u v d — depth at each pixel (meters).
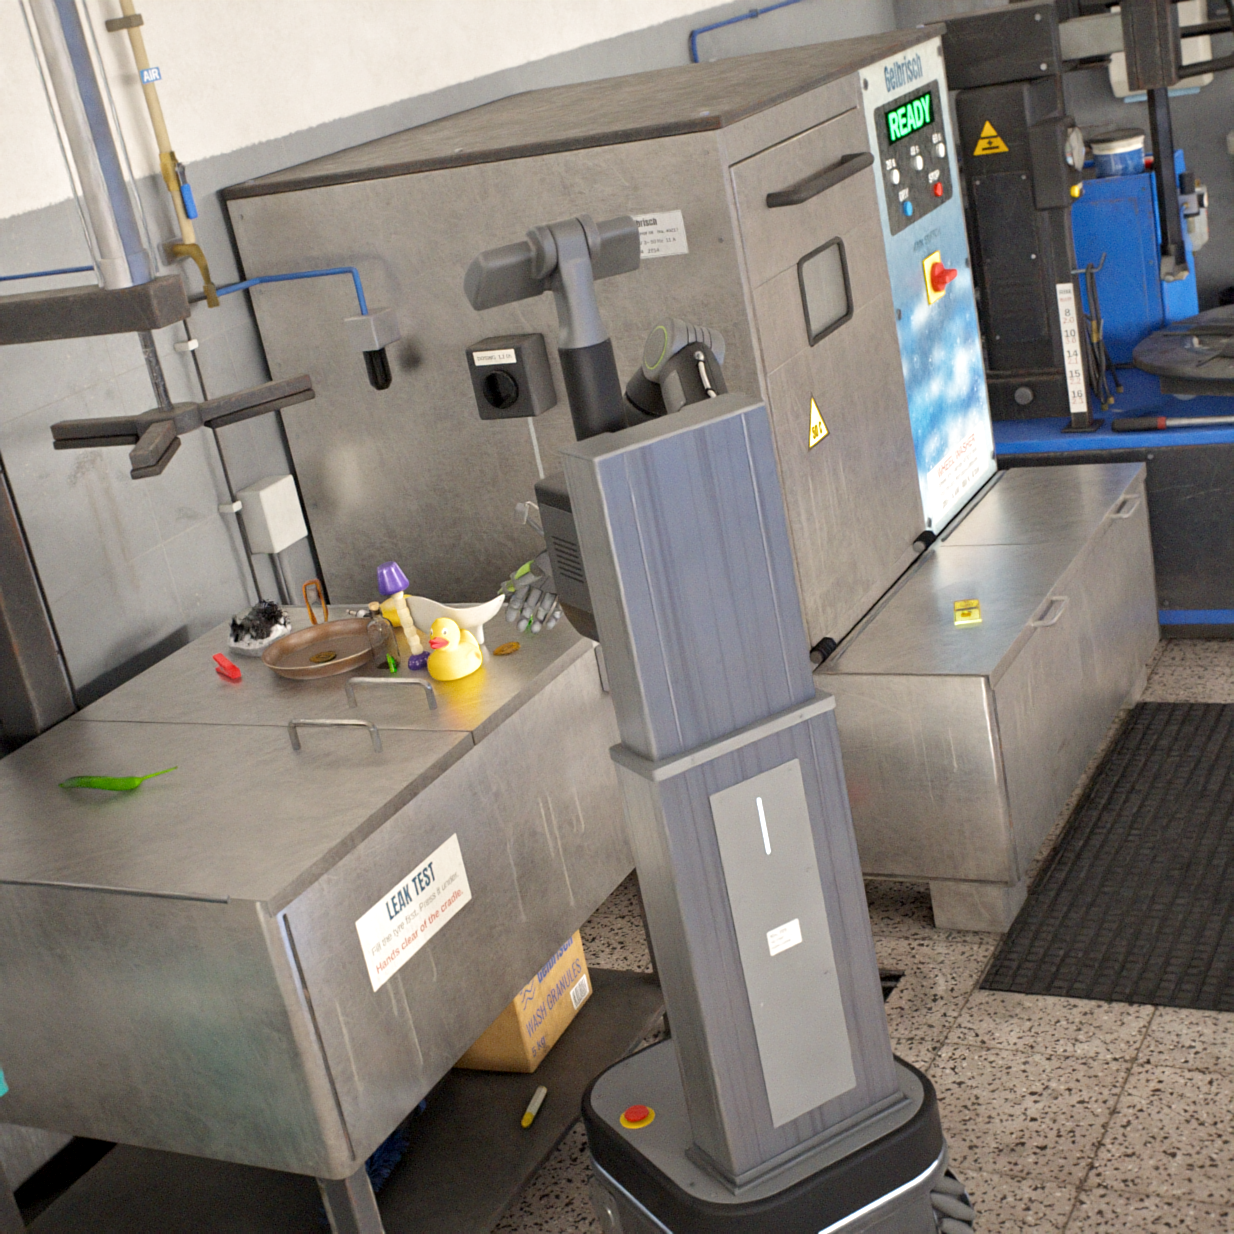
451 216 3.254
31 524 3.079
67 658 3.145
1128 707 4.077
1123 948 3.194
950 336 3.902
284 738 2.724
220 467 3.473
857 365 3.459
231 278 3.501
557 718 2.824
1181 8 5.864
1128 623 3.905
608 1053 3.026
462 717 2.667
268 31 3.595
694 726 2.245
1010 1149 2.769
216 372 3.465
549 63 4.477
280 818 2.459
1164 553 4.265
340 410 3.523
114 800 2.627
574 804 2.865
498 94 4.285
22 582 2.929
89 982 2.459
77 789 2.693
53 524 3.120
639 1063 2.714
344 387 3.498
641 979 3.220
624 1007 3.147
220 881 2.315
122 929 2.388
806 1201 2.389
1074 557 3.554
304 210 3.387
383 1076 2.447
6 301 2.662
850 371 3.430
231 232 3.502
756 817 2.295
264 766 2.638
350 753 2.622
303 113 3.685
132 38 3.216
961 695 3.163
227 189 3.443
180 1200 2.875
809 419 3.269
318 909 2.333
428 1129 2.925
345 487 3.587
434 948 2.547
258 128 3.569
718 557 2.212
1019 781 3.274
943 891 3.351
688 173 3.025
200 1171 2.937
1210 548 4.212
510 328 3.287
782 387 3.175
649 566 2.170
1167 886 3.353
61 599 3.134
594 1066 2.999
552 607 3.037
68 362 3.150
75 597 3.161
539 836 2.778
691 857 2.263
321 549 3.673
